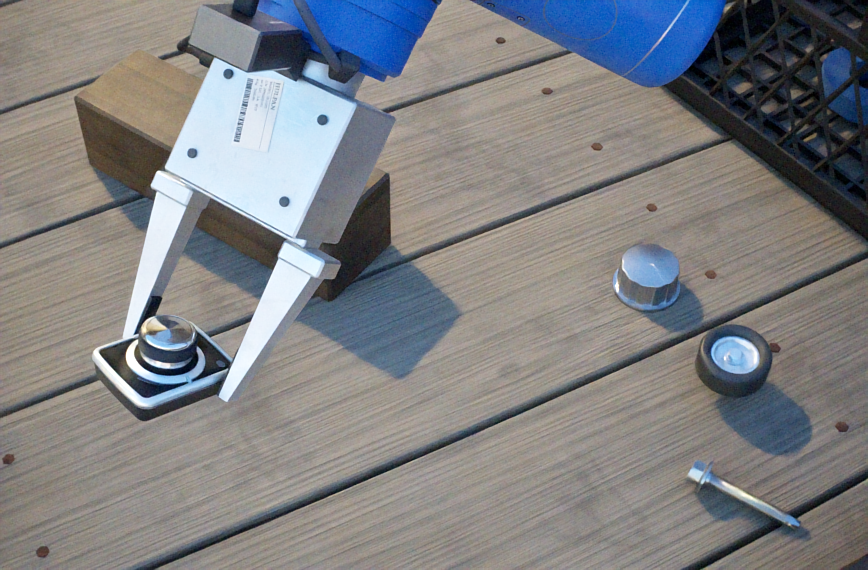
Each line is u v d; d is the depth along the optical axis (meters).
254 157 0.715
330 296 1.073
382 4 0.690
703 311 1.081
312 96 0.704
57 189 1.169
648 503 0.954
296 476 0.965
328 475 0.966
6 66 1.290
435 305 1.081
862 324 1.074
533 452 0.984
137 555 0.916
